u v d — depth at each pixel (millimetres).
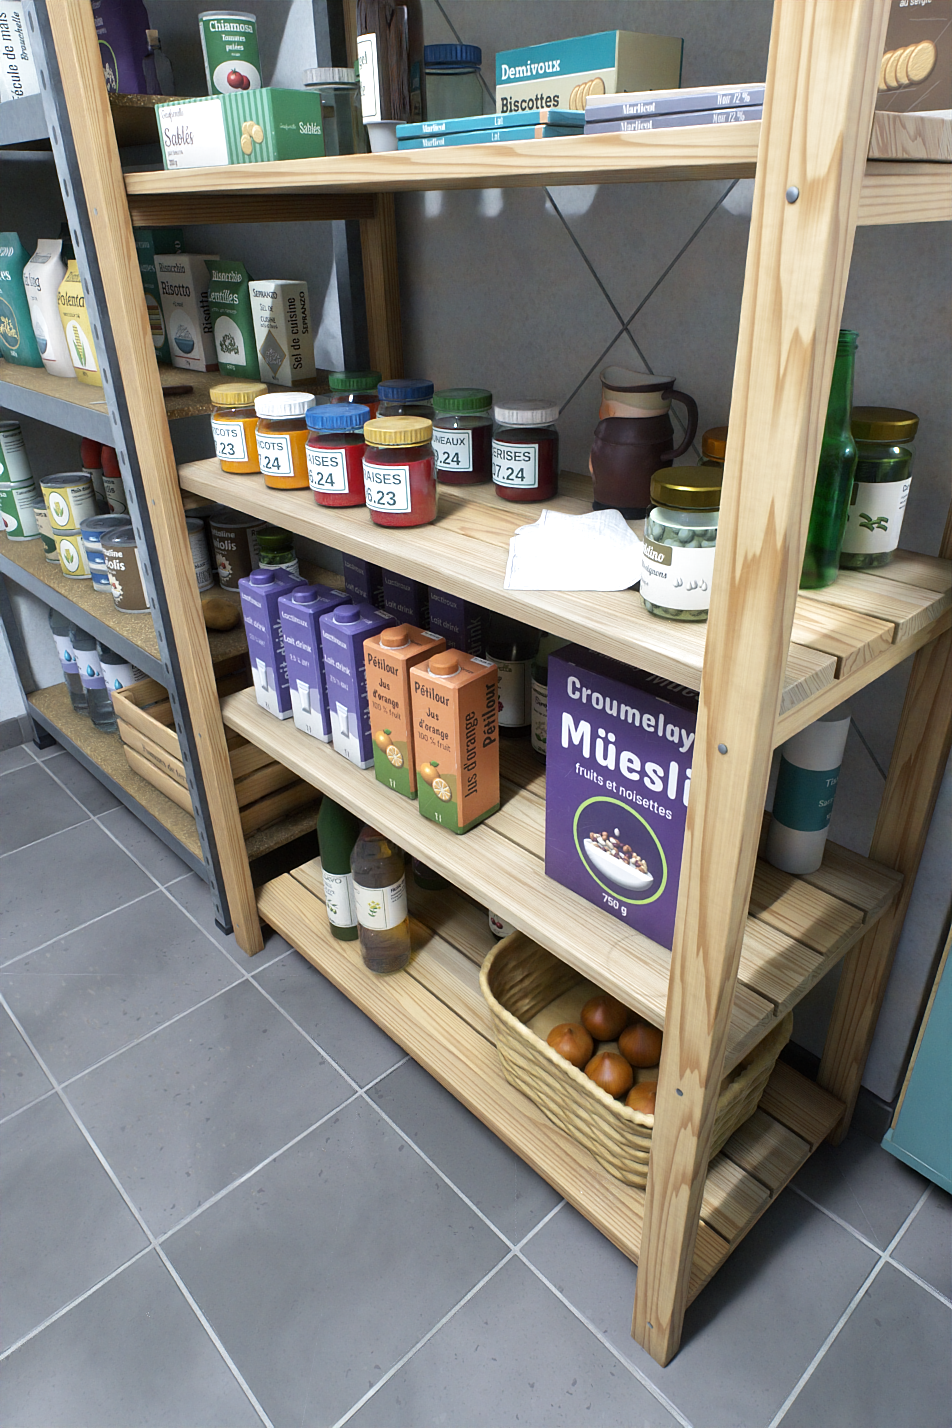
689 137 506
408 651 1006
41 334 1405
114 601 1508
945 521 855
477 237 1153
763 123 446
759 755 593
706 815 634
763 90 504
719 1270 1040
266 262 1503
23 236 1769
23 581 1703
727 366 963
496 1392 938
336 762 1168
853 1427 905
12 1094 1267
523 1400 931
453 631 1196
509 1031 1082
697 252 943
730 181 892
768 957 853
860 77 416
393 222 1211
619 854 864
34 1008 1403
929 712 875
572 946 871
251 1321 1002
